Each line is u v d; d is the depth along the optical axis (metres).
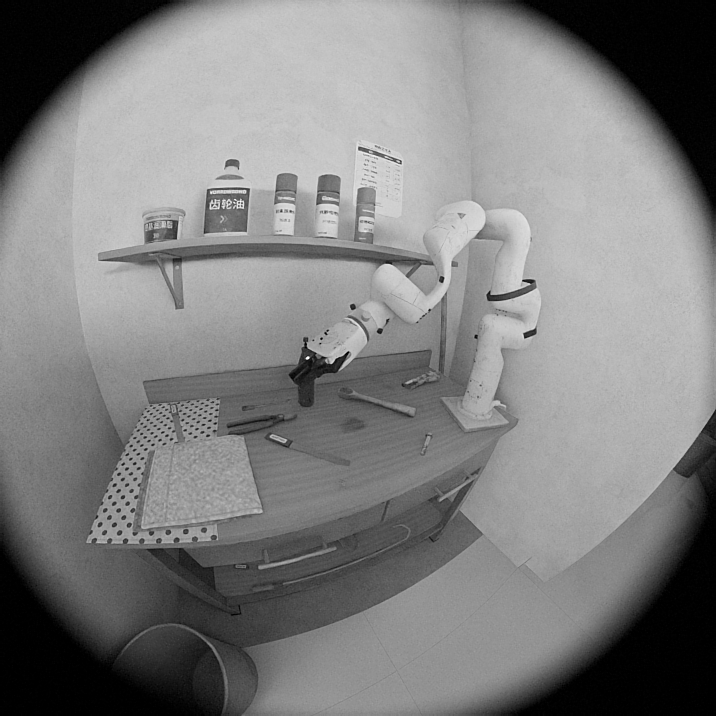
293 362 0.792
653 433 0.300
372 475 0.442
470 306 1.015
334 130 0.539
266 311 0.693
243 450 0.463
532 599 0.475
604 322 0.450
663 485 0.675
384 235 0.763
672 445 0.238
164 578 0.472
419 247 0.841
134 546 0.199
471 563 0.757
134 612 0.247
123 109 0.233
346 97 0.488
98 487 0.367
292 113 0.463
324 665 0.357
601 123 0.236
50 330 0.277
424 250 0.856
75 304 0.374
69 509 0.231
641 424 0.326
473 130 0.690
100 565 0.240
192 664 0.251
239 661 0.258
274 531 0.308
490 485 0.924
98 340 0.457
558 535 0.553
